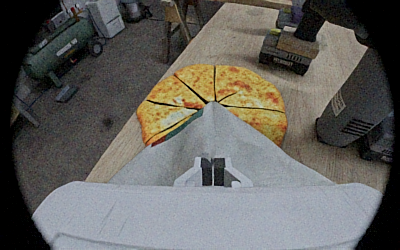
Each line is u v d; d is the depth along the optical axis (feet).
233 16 1.846
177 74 1.205
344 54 1.400
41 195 3.600
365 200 0.245
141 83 5.698
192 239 0.215
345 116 0.694
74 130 4.694
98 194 0.292
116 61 6.562
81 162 4.105
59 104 5.358
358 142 0.890
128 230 0.227
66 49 5.534
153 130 0.935
